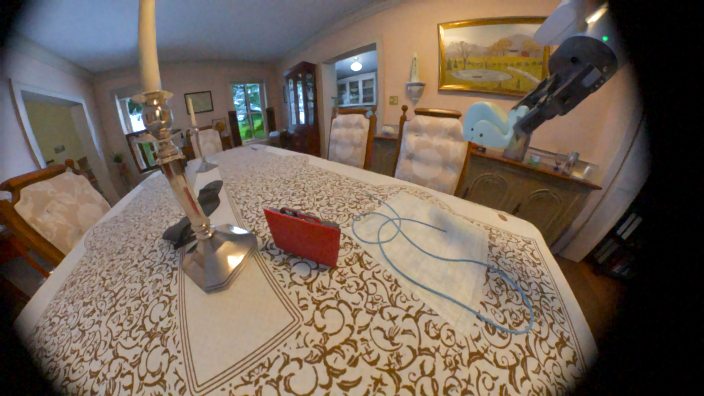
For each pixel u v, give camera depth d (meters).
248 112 2.994
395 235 0.196
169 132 0.094
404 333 0.076
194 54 1.494
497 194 0.556
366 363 0.060
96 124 0.740
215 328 0.084
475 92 0.698
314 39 1.763
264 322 0.100
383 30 1.069
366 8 1.015
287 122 3.238
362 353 0.069
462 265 0.118
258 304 0.118
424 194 0.301
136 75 1.068
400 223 0.216
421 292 0.109
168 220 0.247
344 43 1.486
